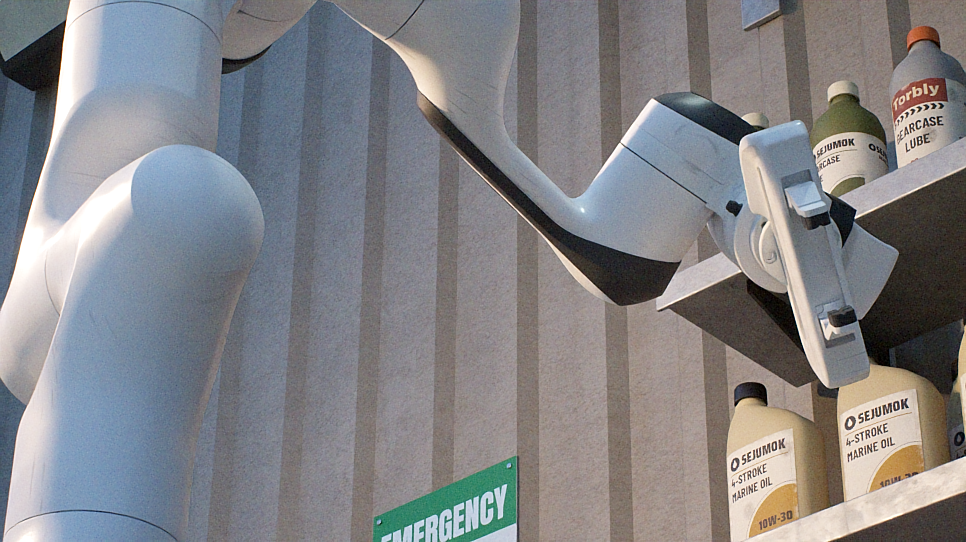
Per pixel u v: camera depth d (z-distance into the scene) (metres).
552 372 3.002
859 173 2.474
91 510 1.364
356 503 3.148
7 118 4.394
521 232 3.136
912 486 2.128
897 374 2.298
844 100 2.556
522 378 3.013
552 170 3.172
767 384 2.725
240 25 1.697
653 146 1.840
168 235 1.403
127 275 1.411
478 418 3.068
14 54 4.237
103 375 1.405
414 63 1.797
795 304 1.762
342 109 3.599
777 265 1.759
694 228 1.860
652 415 2.840
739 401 2.436
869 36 2.811
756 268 1.802
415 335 3.237
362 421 3.217
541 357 3.029
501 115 1.816
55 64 4.239
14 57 4.241
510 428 2.981
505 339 3.061
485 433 3.046
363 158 3.464
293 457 3.306
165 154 1.431
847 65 2.850
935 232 2.358
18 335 1.512
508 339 3.056
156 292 1.411
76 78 1.549
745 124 1.854
